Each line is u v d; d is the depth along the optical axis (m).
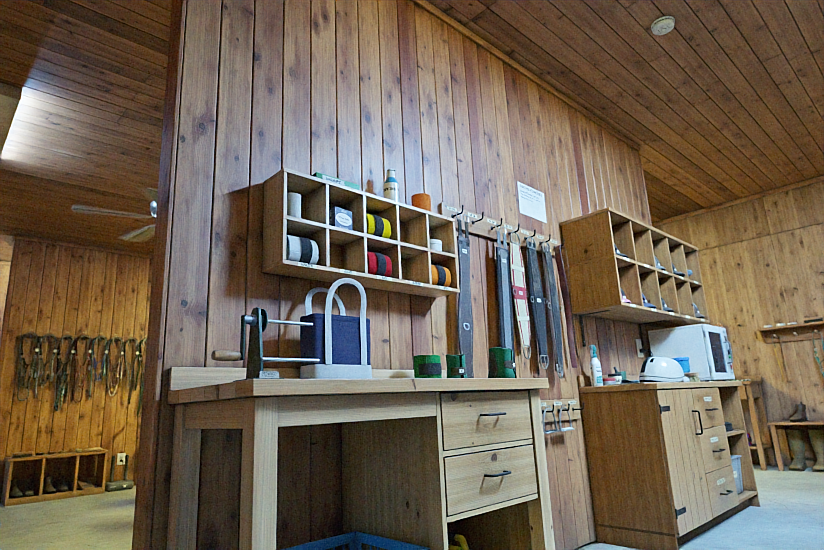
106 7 2.793
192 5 1.874
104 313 6.546
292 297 1.914
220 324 1.707
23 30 2.928
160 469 1.500
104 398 6.361
